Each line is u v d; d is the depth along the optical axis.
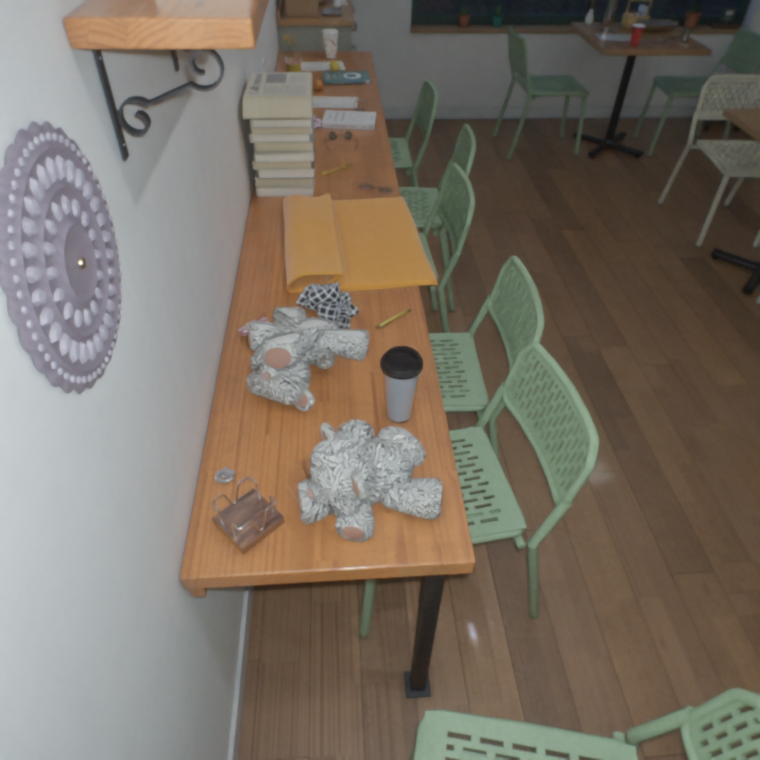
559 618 1.821
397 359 1.289
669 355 2.739
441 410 1.408
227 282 1.674
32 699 0.583
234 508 1.170
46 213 0.620
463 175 2.314
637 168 4.233
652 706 1.644
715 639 1.783
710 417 2.455
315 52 3.545
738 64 4.148
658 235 3.543
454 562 1.120
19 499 0.572
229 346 1.563
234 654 1.586
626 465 2.262
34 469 0.602
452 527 1.175
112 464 0.803
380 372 1.501
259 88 2.002
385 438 1.199
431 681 1.680
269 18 3.092
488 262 3.289
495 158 4.313
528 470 2.236
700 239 3.420
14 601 0.557
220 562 1.110
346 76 3.167
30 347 0.587
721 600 1.873
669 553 1.991
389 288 1.771
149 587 0.934
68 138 0.685
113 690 0.780
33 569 0.593
